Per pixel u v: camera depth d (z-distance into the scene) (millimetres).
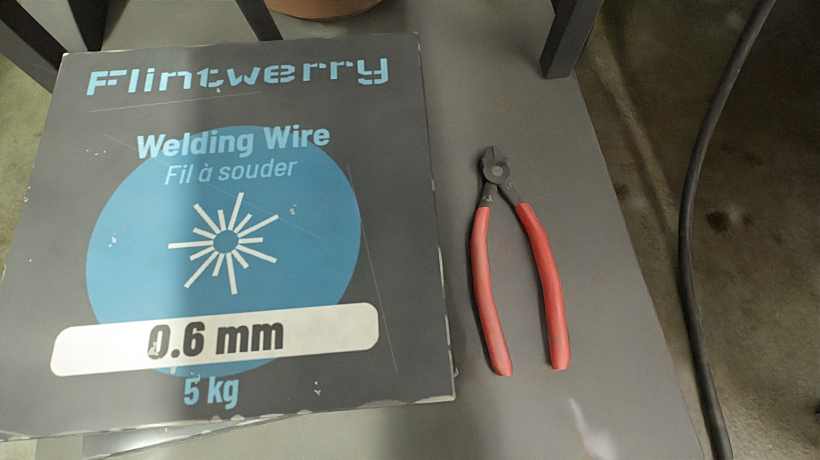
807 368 442
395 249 205
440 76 392
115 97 236
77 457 279
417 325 192
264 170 220
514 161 361
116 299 196
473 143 367
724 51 593
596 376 299
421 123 231
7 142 533
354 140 227
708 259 484
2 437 175
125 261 203
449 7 423
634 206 507
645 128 547
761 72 581
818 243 492
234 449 281
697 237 494
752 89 570
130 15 416
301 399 181
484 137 369
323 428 286
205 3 423
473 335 309
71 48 390
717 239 493
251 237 207
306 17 390
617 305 317
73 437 283
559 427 287
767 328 457
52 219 210
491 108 380
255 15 281
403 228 209
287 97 237
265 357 187
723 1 628
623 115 554
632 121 551
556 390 296
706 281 475
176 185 217
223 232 208
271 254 204
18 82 566
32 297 196
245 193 216
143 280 199
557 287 308
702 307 464
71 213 211
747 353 447
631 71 580
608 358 303
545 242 320
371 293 198
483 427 287
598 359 303
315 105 235
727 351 448
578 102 383
